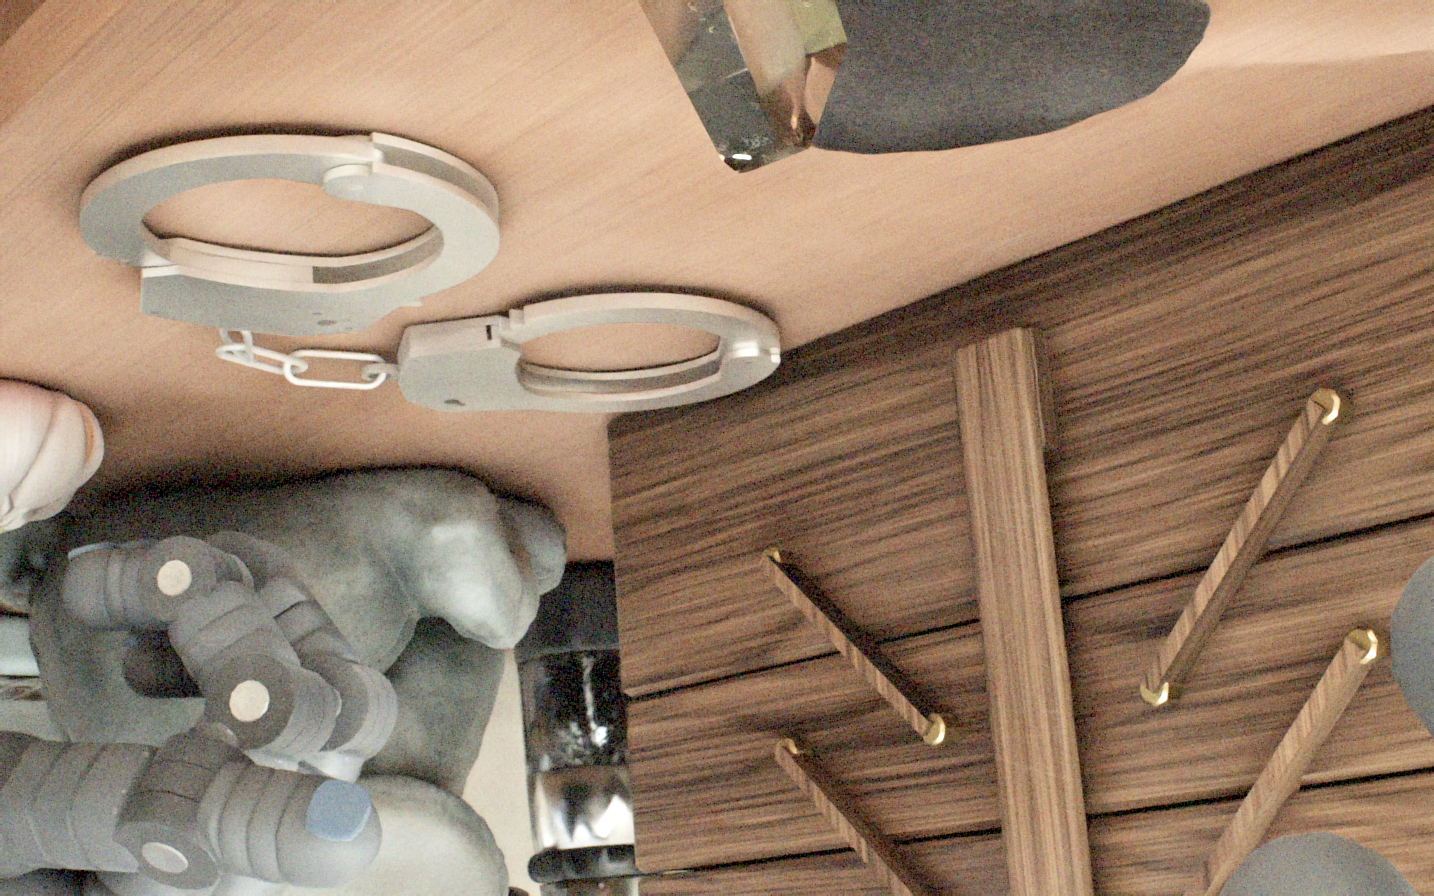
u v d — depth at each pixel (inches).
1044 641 16.75
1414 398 15.08
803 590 19.15
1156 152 15.79
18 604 22.57
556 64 13.10
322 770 17.02
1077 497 17.27
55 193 14.26
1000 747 16.94
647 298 17.57
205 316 16.29
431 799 22.31
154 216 14.92
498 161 14.62
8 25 30.36
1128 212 17.14
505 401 19.78
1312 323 15.81
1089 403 17.32
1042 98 13.88
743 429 20.50
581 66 13.17
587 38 12.77
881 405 19.12
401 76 13.01
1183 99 14.77
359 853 14.75
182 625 16.35
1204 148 15.81
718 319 18.10
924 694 18.24
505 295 17.64
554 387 20.30
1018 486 17.18
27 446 18.22
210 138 13.63
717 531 20.58
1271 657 15.68
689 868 21.29
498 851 22.75
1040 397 17.45
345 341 18.46
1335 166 15.84
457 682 23.54
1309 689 15.39
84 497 23.29
